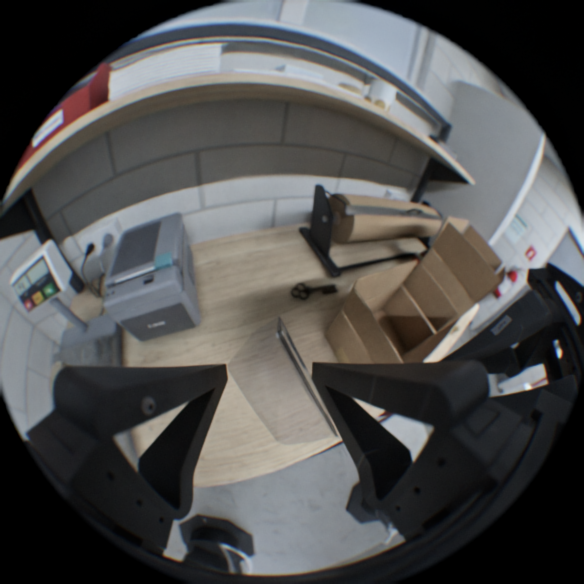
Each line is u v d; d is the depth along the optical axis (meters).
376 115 0.199
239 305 0.444
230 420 0.293
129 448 0.169
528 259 0.729
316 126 0.400
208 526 0.167
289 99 0.239
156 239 0.308
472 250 0.299
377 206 0.468
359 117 0.307
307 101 0.239
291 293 0.474
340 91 0.145
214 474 0.218
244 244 0.576
